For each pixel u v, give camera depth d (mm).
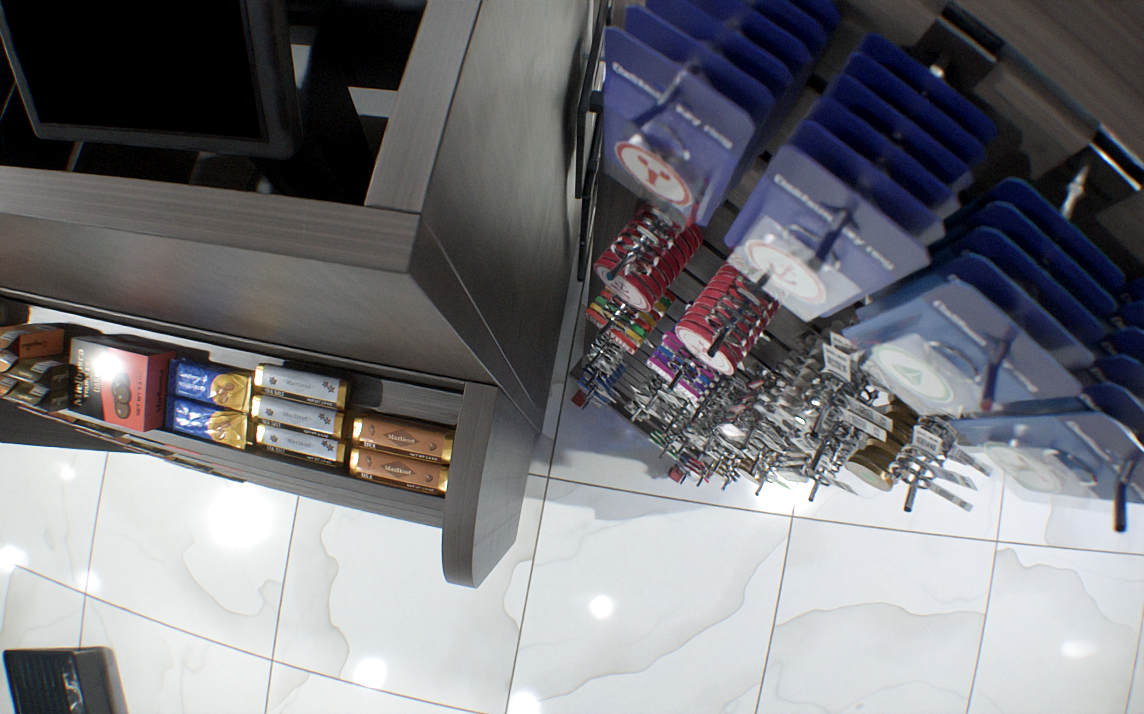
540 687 1519
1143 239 197
